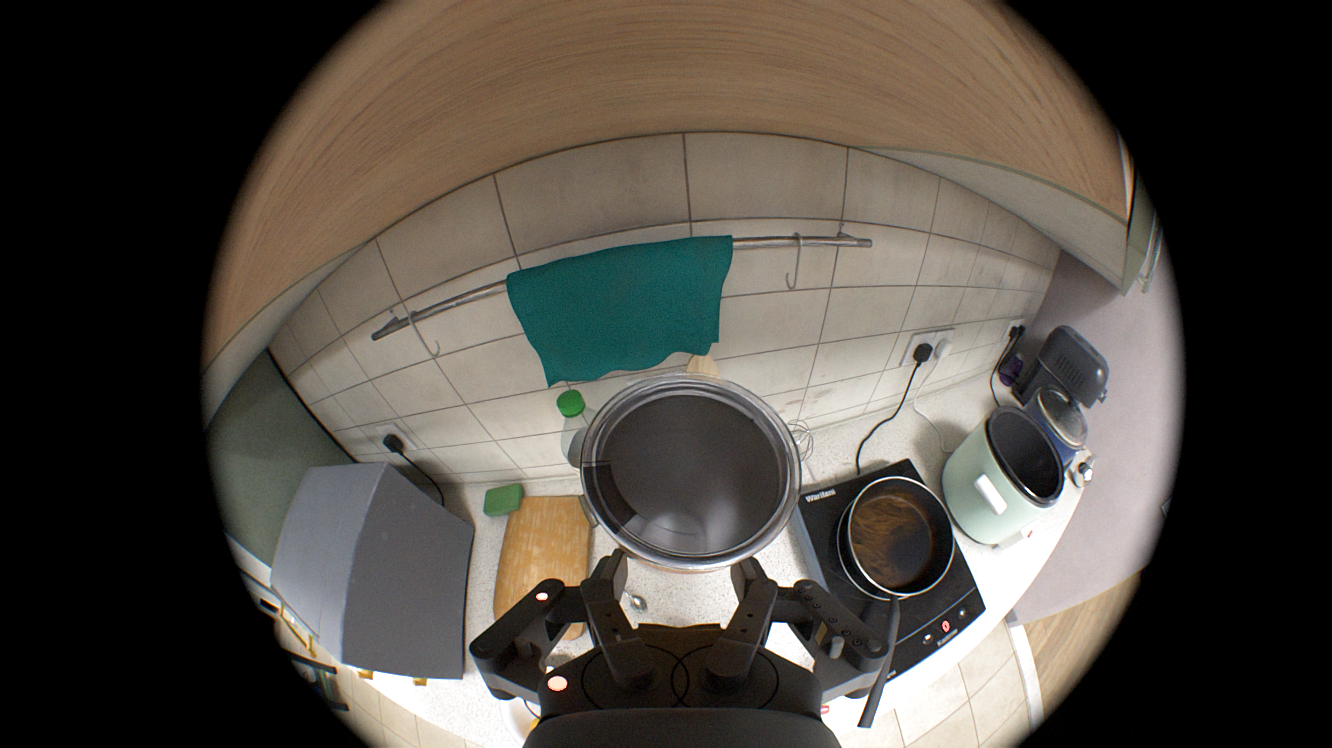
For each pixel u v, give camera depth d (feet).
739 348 1.314
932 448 1.649
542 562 1.256
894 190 0.865
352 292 0.631
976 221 0.964
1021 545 0.832
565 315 0.836
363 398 0.979
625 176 0.749
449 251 0.736
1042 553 0.683
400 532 0.761
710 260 0.829
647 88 0.275
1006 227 0.981
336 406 0.928
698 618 1.077
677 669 0.177
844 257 1.073
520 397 1.255
